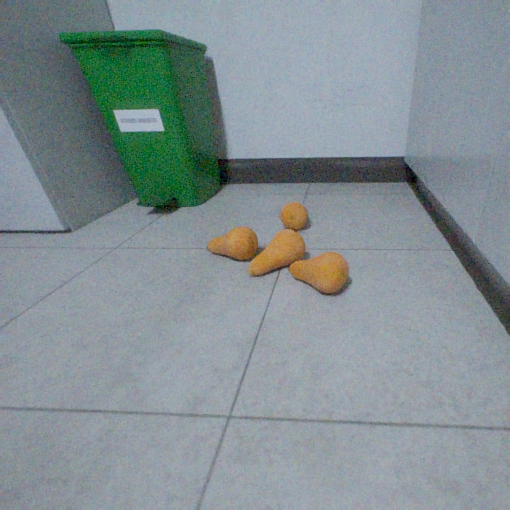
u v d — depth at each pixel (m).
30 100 0.669
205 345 0.418
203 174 0.932
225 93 0.985
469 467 0.276
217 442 0.302
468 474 0.271
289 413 0.327
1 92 0.616
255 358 0.395
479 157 0.463
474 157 0.481
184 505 0.257
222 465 0.283
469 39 0.505
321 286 0.485
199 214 0.864
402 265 0.590
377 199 0.938
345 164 1.077
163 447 0.299
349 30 0.880
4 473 0.283
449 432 0.305
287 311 0.477
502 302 0.483
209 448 0.297
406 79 0.934
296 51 0.914
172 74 0.737
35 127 0.680
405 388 0.350
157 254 0.657
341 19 0.868
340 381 0.361
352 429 0.310
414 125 0.885
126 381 0.369
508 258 0.380
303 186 1.082
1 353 0.415
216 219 0.826
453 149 0.572
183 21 0.894
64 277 0.584
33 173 0.682
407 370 0.372
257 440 0.303
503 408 0.326
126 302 0.508
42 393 0.358
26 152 0.664
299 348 0.409
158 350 0.412
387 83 0.943
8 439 0.311
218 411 0.331
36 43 0.680
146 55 0.704
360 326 0.443
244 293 0.522
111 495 0.265
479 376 0.362
